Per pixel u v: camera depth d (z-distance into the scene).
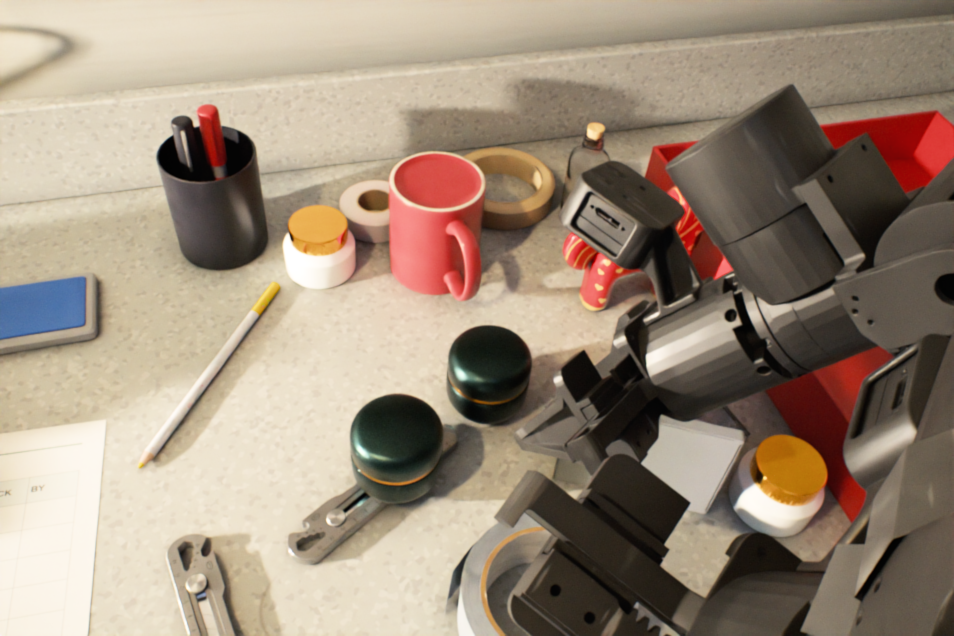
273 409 0.643
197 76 0.783
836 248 0.326
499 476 0.619
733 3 0.909
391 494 0.564
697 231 0.688
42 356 0.659
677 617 0.229
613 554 0.232
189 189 0.669
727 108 0.960
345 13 0.783
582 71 0.860
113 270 0.729
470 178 0.704
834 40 0.934
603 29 0.882
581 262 0.697
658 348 0.392
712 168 0.337
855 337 0.343
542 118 0.889
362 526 0.583
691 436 0.550
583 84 0.873
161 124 0.760
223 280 0.731
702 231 0.696
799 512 0.584
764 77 0.943
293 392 0.656
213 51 0.770
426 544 0.578
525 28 0.853
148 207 0.787
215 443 0.618
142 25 0.734
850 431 0.234
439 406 0.658
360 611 0.542
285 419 0.638
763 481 0.582
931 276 0.288
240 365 0.670
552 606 0.232
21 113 0.713
